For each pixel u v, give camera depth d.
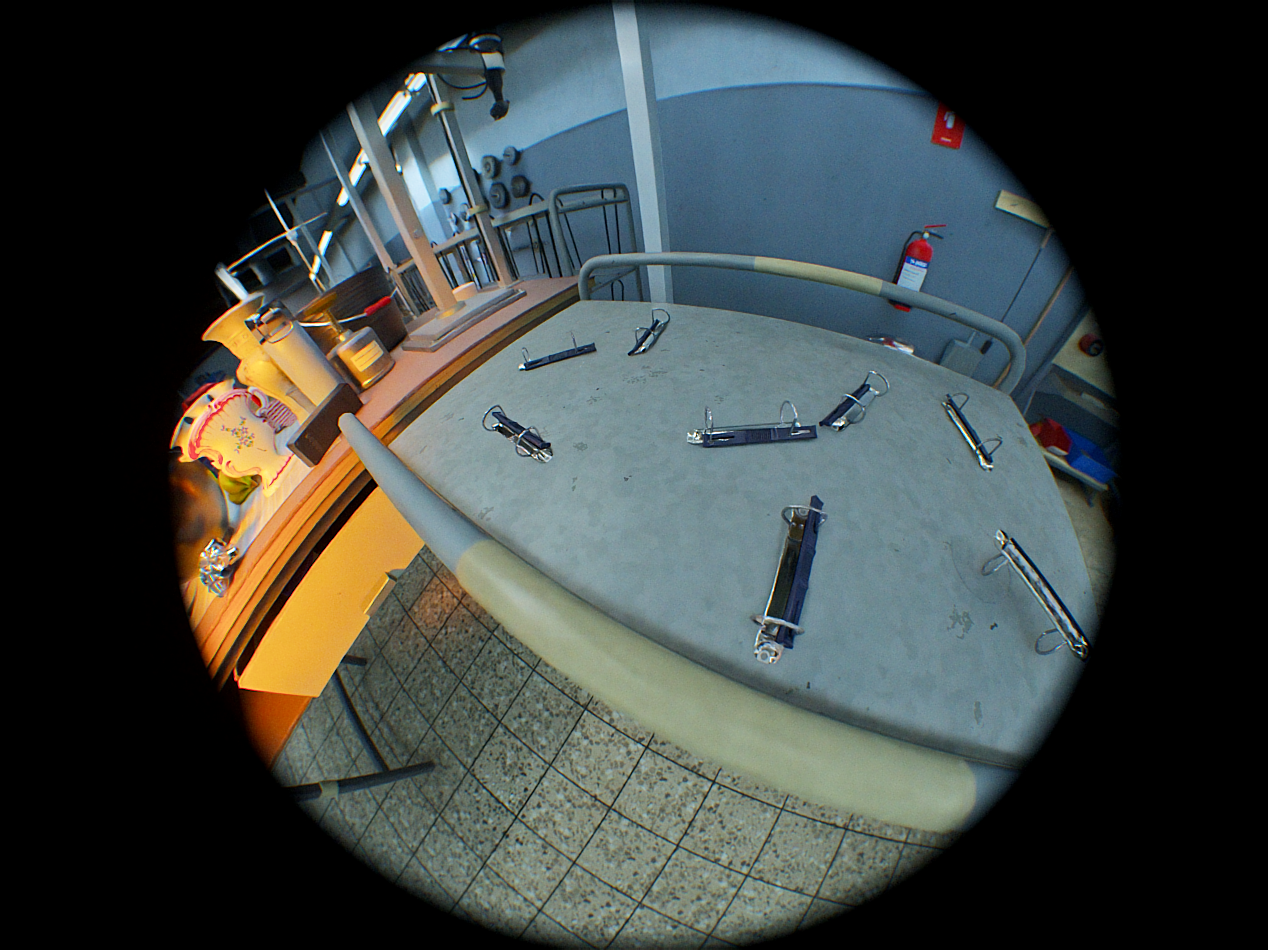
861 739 0.053
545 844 0.495
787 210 1.161
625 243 1.785
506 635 0.969
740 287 1.690
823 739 0.054
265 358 0.286
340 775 0.535
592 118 1.074
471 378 0.418
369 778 0.405
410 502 0.126
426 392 0.404
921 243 0.837
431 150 1.454
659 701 0.067
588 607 0.093
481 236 0.602
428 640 0.957
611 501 0.232
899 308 1.118
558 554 0.207
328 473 0.288
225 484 0.253
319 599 0.298
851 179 0.862
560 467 0.262
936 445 0.223
